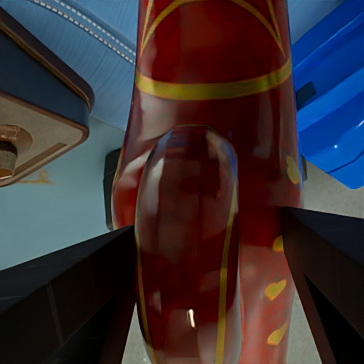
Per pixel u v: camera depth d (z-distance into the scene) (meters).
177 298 0.085
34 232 0.520
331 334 0.086
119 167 0.124
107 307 0.098
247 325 0.125
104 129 0.429
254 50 0.130
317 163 0.343
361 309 0.065
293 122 0.130
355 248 0.070
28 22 0.345
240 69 0.128
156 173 0.090
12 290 0.073
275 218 0.113
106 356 0.093
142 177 0.094
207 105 0.123
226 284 0.088
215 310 0.087
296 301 0.481
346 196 0.475
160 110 0.127
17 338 0.066
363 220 0.087
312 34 0.376
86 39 0.361
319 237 0.080
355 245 0.072
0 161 0.340
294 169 0.119
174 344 0.088
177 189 0.087
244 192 0.110
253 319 0.124
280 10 0.134
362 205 0.460
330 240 0.077
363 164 0.347
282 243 0.115
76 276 0.084
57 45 0.360
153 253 0.086
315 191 0.503
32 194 0.477
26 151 0.372
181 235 0.085
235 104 0.123
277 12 0.133
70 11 0.344
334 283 0.076
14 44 0.340
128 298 0.107
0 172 0.342
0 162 0.339
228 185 0.091
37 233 0.522
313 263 0.087
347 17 0.359
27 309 0.069
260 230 0.112
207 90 0.126
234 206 0.091
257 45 0.130
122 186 0.119
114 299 0.099
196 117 0.121
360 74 0.323
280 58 0.133
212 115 0.121
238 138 0.116
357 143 0.333
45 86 0.349
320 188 0.499
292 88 0.135
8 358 0.064
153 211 0.087
